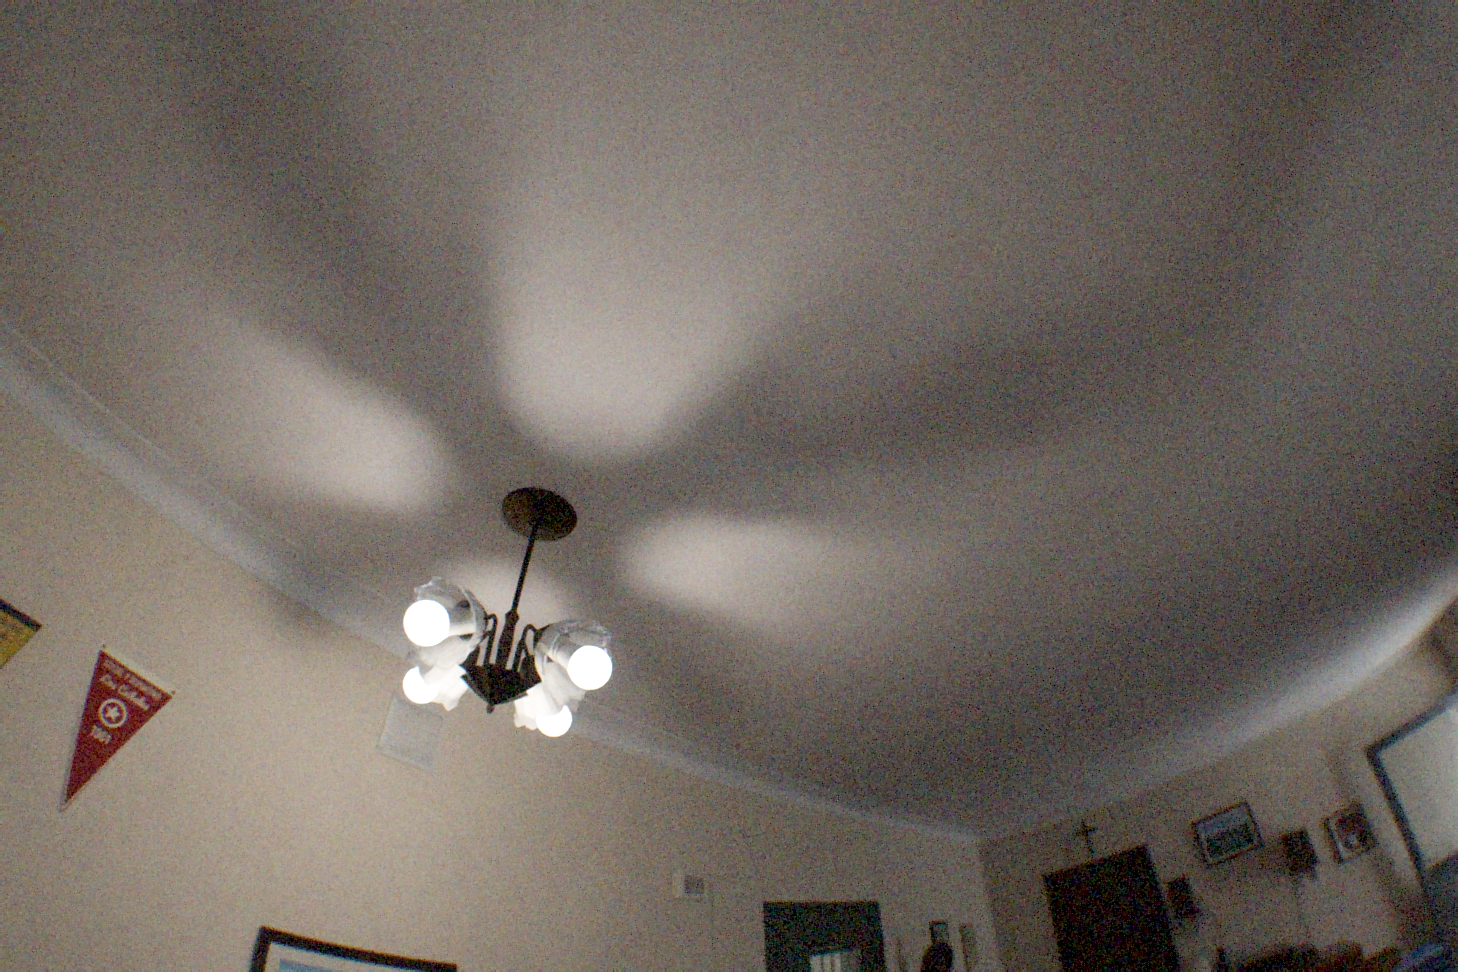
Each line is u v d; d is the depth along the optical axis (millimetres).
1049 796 3295
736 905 1749
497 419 863
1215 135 509
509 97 531
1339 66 387
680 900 1576
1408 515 1141
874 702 1680
